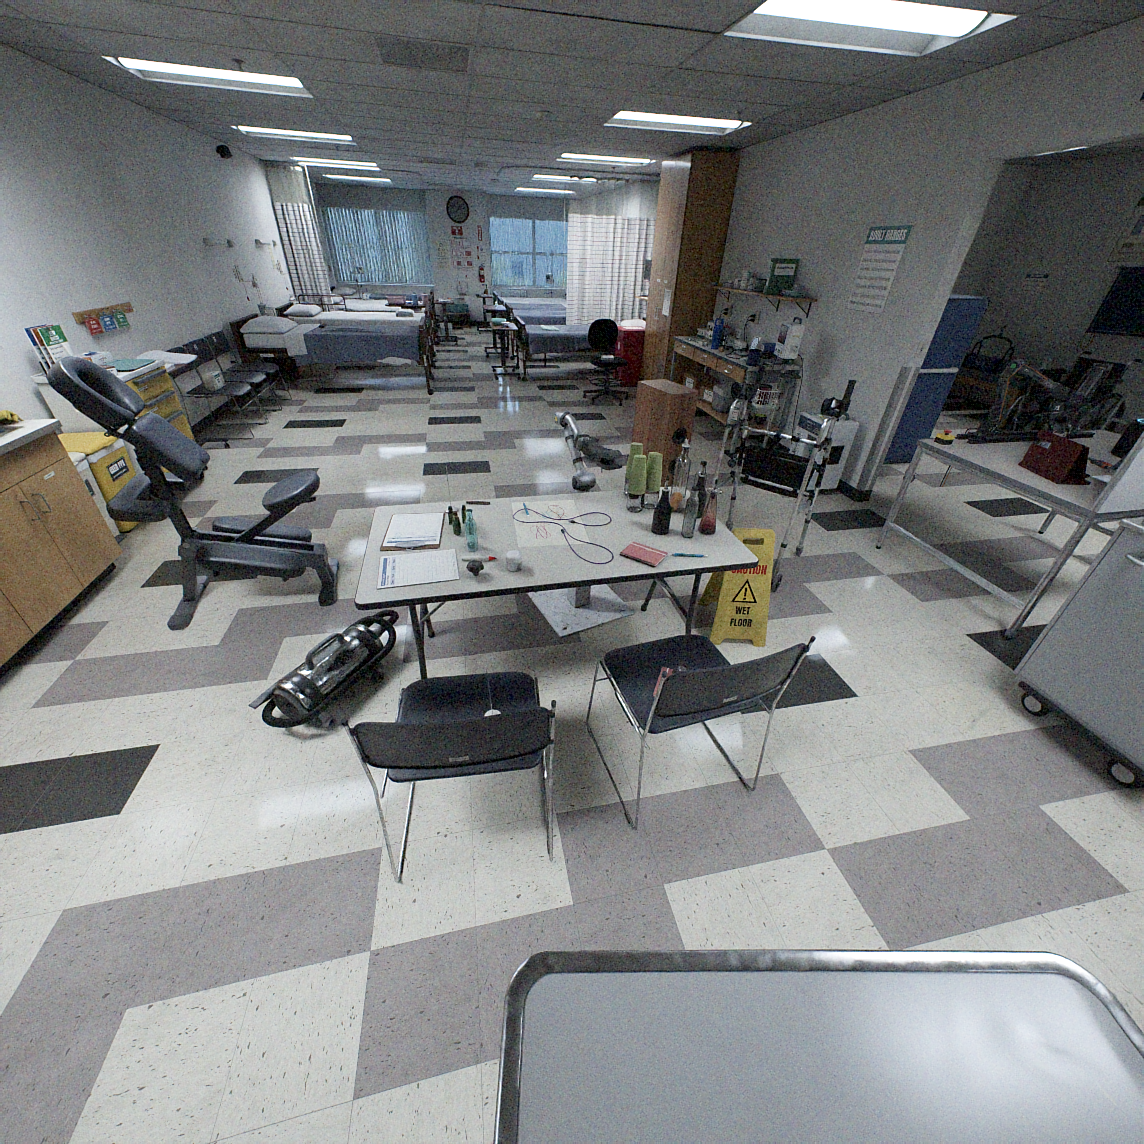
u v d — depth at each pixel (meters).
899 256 3.671
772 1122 0.522
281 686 1.977
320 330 6.454
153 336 4.577
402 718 1.624
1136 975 1.496
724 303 6.058
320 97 4.133
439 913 1.556
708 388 5.836
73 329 3.645
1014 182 6.151
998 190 6.160
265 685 2.319
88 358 3.448
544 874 1.660
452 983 1.413
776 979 0.622
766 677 1.515
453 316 12.448
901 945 1.529
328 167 8.314
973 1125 0.528
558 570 1.859
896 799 1.934
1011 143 2.920
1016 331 6.436
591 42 2.784
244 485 4.154
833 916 1.587
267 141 6.245
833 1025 0.588
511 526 2.139
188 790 1.876
